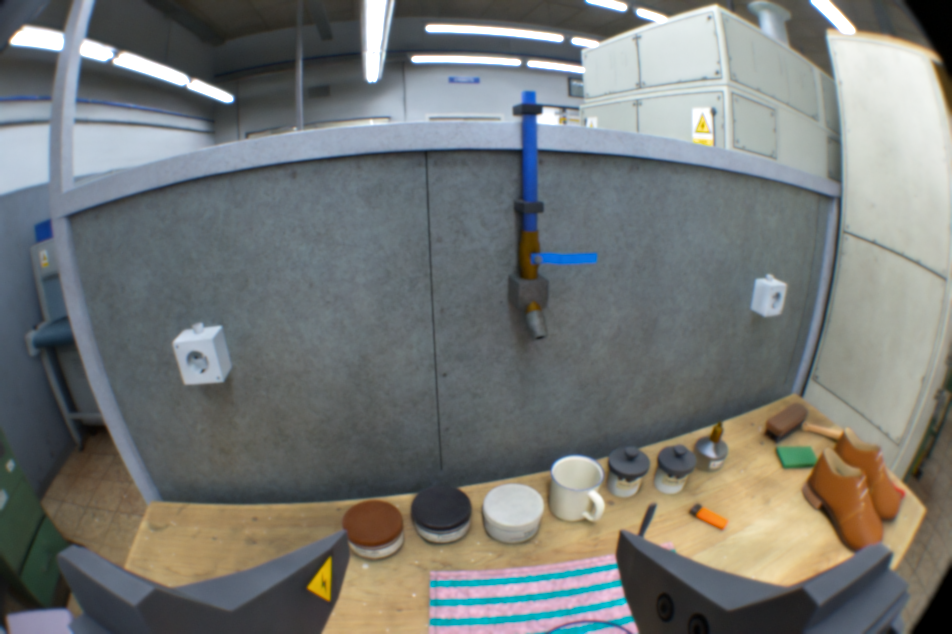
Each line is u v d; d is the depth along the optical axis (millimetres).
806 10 1994
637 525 592
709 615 54
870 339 641
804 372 895
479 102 5482
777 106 648
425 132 514
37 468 1334
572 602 467
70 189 433
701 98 702
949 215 284
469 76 5309
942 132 208
